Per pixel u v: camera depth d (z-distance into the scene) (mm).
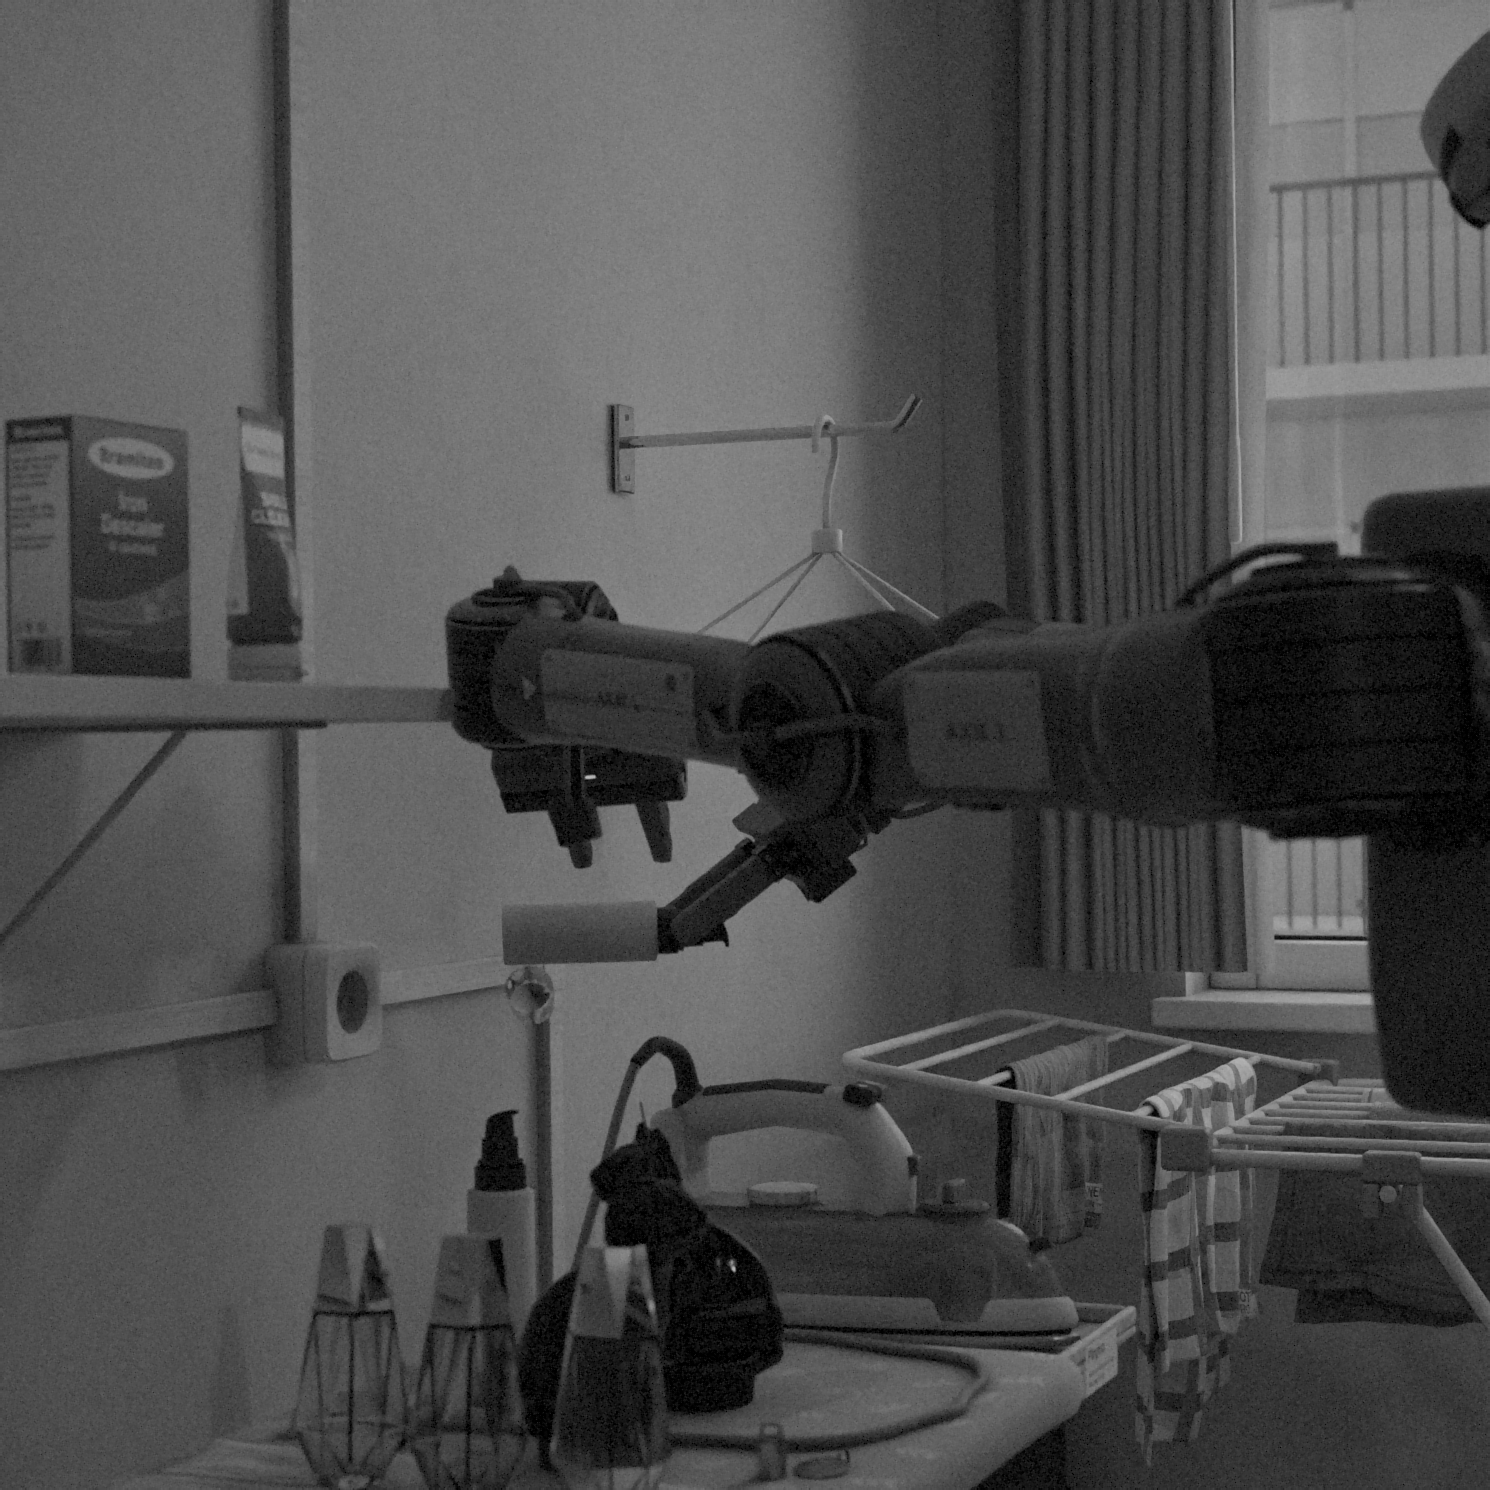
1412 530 1227
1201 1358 2624
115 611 1366
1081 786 1237
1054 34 2996
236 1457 1491
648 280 2409
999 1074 2553
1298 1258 2493
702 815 2497
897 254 2981
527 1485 1431
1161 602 2950
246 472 1486
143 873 1726
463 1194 2089
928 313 3069
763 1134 2615
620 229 2359
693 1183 1940
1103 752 1190
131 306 1723
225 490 1814
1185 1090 2586
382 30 2004
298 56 1878
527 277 2204
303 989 1836
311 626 1883
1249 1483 2989
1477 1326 2901
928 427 3063
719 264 2548
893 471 2960
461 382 2104
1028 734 1255
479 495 2127
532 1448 1515
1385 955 1242
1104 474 2969
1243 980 3087
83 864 1671
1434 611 1128
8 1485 1599
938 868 3074
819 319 2772
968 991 3103
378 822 1984
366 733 1971
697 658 1454
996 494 3090
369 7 1988
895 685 1323
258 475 1497
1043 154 3007
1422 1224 2350
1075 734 1231
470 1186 2099
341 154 1951
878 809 1389
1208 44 2941
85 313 1680
